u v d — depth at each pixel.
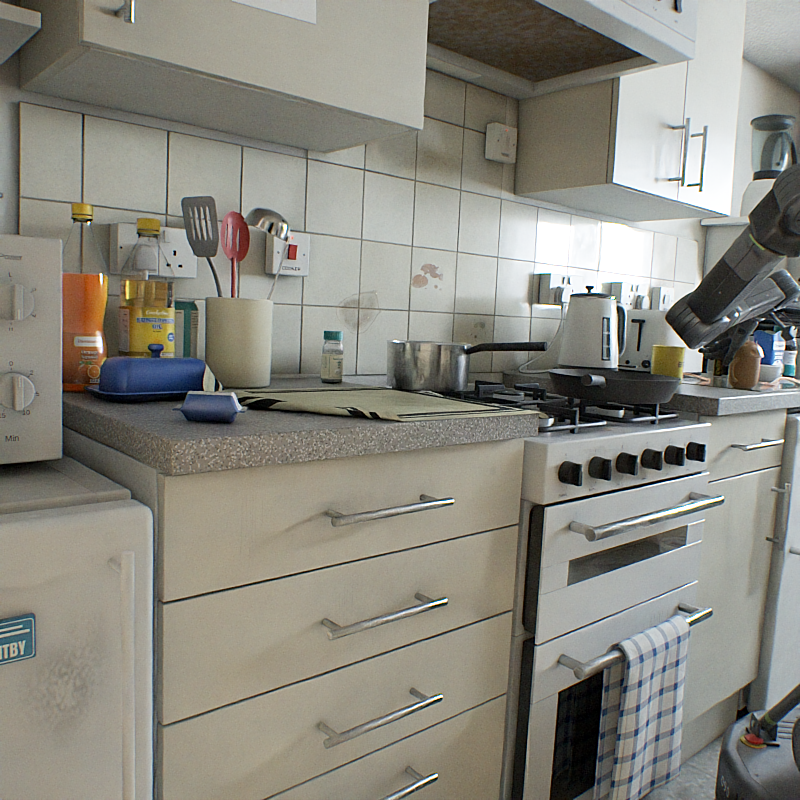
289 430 0.866
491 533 1.151
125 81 1.103
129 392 1.040
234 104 1.207
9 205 1.176
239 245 1.414
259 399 1.040
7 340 0.809
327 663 0.965
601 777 1.339
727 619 1.761
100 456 0.932
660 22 1.462
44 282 0.827
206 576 0.835
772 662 1.920
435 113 1.734
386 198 1.668
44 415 0.843
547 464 1.184
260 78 1.109
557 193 1.896
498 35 1.540
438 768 1.134
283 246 1.473
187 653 0.830
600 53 1.612
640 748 1.322
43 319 0.831
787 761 1.377
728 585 1.742
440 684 1.114
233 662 0.871
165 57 1.012
